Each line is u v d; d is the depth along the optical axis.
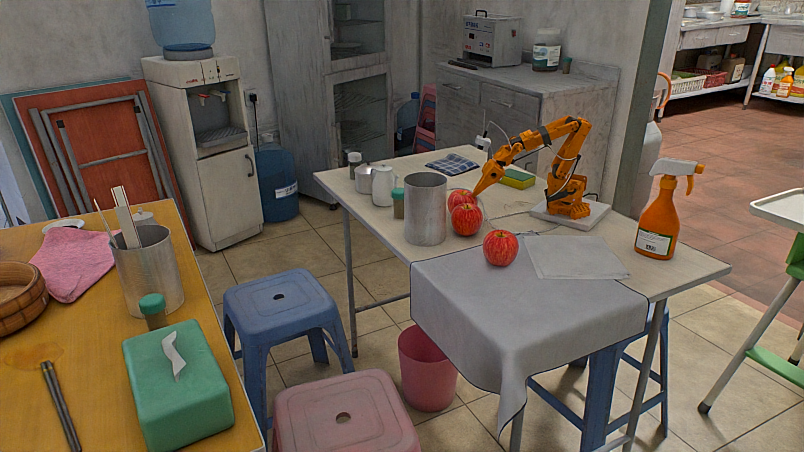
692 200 3.260
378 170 1.435
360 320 2.209
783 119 4.812
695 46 4.588
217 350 0.932
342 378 1.255
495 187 1.586
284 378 1.908
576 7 2.660
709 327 2.145
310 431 1.116
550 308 1.030
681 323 2.169
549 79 2.601
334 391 1.220
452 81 2.943
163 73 2.402
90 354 0.929
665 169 1.126
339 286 2.444
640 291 1.081
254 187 2.774
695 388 1.844
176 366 0.763
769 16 4.920
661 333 1.492
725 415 1.737
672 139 4.352
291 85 2.990
